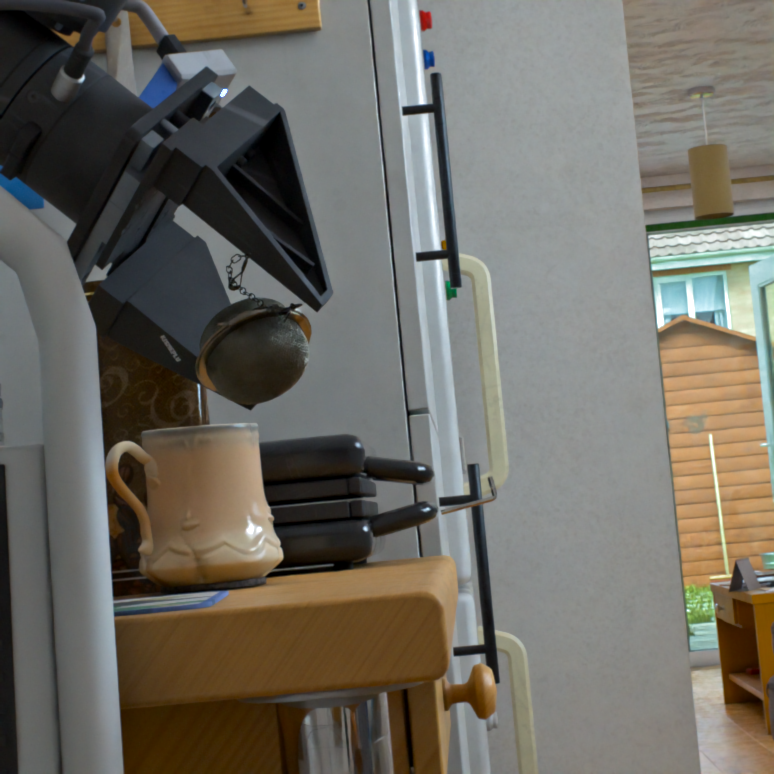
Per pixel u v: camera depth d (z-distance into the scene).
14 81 0.877
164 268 0.928
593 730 2.853
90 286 1.261
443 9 2.926
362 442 1.421
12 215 0.848
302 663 0.845
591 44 2.914
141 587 1.250
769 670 6.460
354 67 1.711
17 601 0.831
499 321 2.895
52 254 0.845
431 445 1.690
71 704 0.809
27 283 0.844
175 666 0.847
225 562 1.149
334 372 1.695
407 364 1.695
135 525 1.252
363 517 1.541
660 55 6.782
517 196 2.905
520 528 2.875
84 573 0.817
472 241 2.904
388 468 1.464
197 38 1.706
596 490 2.874
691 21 6.336
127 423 1.257
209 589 1.158
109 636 0.820
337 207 1.704
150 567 1.162
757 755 5.983
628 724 2.852
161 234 0.942
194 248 0.946
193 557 1.152
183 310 0.916
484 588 1.720
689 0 6.070
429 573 1.110
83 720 0.807
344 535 1.401
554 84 2.912
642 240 2.893
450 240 1.740
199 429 1.161
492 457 2.288
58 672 0.816
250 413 1.696
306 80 1.712
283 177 0.890
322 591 0.962
